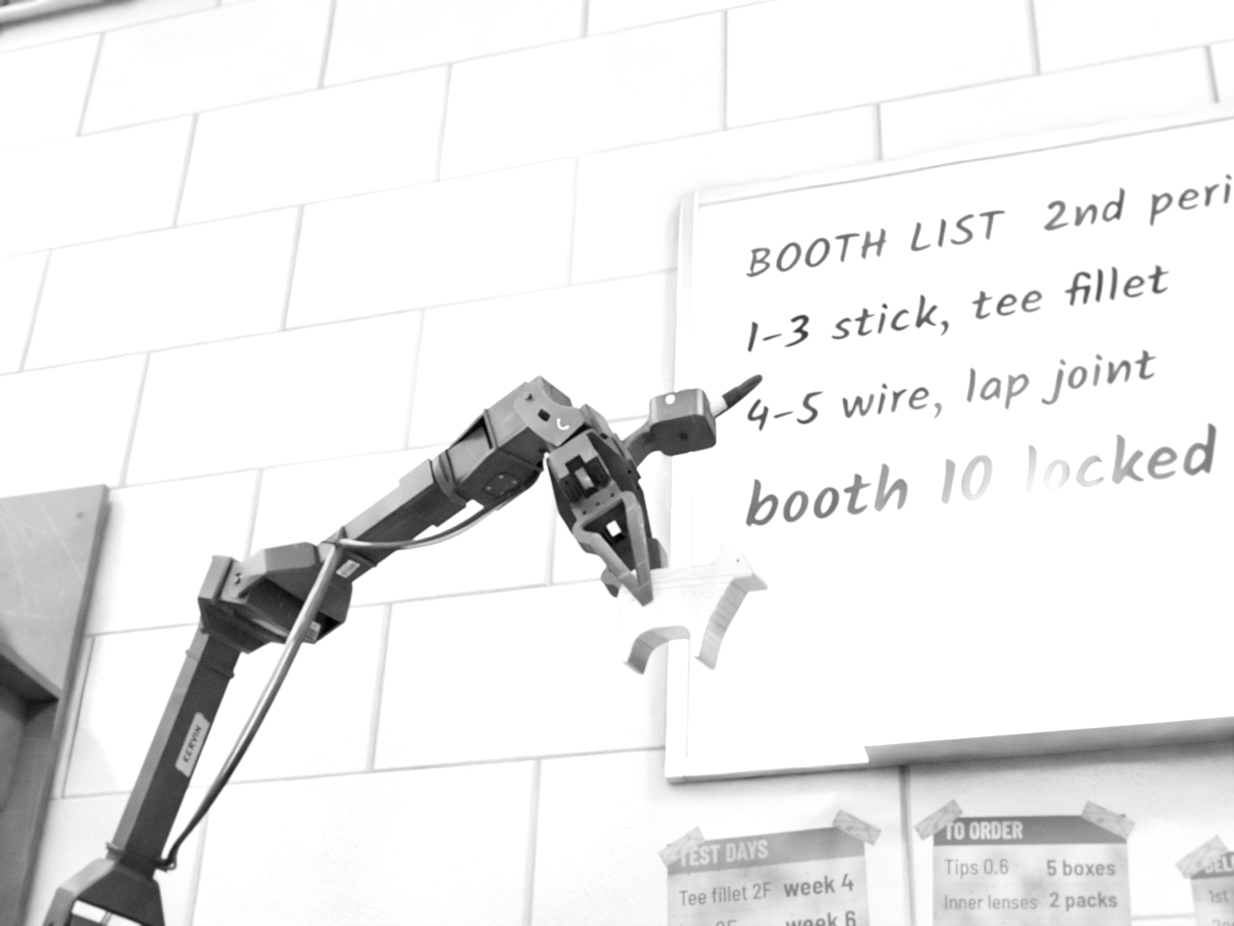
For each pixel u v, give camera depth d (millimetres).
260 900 1965
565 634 2014
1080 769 1768
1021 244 2074
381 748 2012
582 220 2304
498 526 2112
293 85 2590
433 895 1907
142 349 2423
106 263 2526
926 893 1753
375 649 2079
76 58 2768
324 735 2043
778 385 2078
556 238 2302
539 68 2460
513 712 1985
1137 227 2038
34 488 2358
